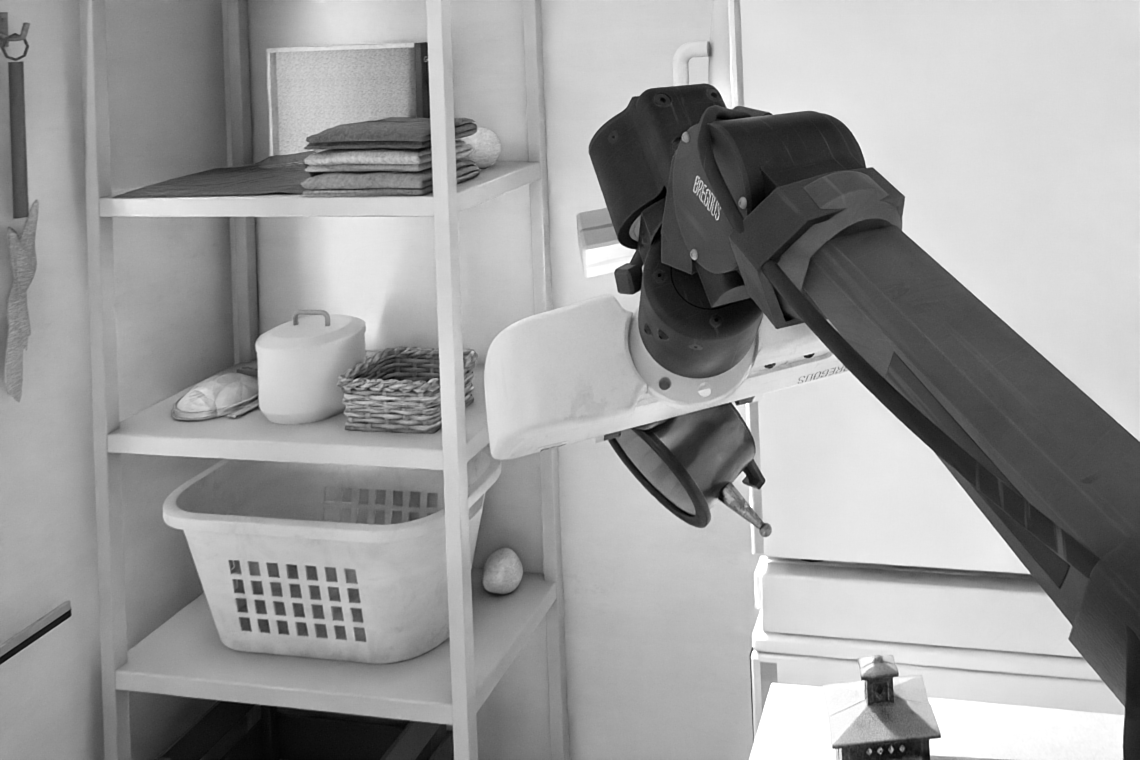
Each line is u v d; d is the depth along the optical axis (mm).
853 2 969
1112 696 922
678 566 1677
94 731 1525
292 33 1818
